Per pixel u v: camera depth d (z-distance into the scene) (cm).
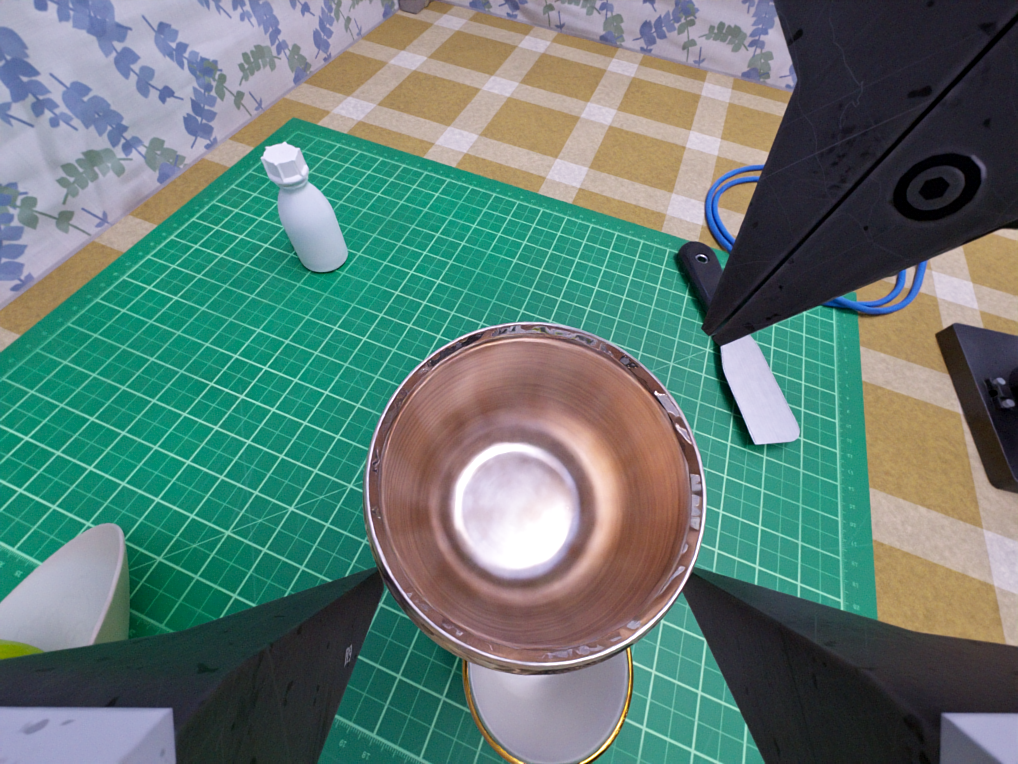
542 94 50.7
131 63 32.6
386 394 28.9
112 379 28.0
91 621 20.3
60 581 21.3
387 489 10.0
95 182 33.1
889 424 30.8
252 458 26.0
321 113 45.5
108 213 34.7
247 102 42.8
